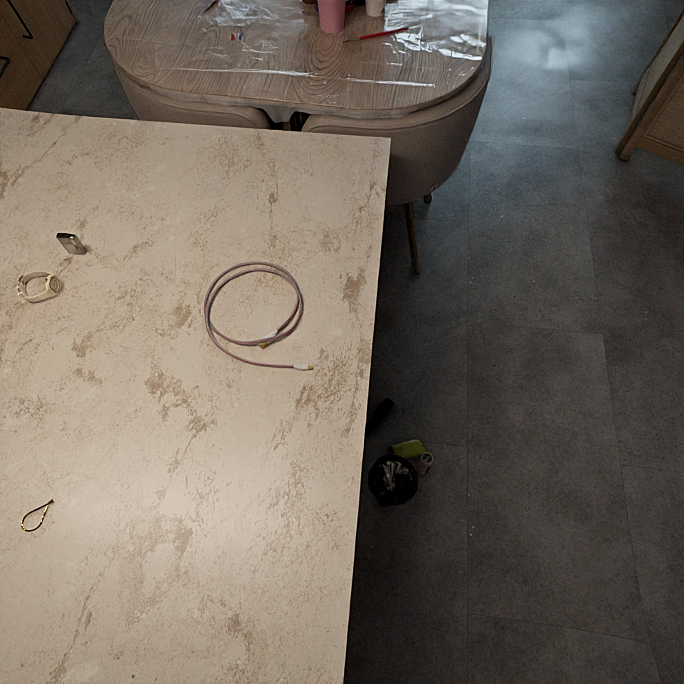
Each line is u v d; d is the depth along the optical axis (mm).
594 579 1465
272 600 783
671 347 1811
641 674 1368
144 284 1059
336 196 1171
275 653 751
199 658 749
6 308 1034
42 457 890
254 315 1022
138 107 1456
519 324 1860
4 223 1138
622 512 1550
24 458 890
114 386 952
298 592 788
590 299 1908
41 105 2436
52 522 840
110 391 947
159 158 1230
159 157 1232
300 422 915
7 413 929
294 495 855
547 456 1632
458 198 2149
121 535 829
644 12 2717
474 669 1366
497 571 1476
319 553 813
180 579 798
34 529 833
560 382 1751
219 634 763
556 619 1419
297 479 868
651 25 2668
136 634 764
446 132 1387
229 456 888
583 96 2441
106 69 2562
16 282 1064
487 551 1501
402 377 1764
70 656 755
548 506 1560
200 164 1220
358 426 911
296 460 883
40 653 758
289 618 772
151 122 1290
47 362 977
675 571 1476
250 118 1362
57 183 1194
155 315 1024
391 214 2113
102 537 828
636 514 1547
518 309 1890
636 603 1438
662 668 1376
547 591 1451
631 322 1860
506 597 1445
